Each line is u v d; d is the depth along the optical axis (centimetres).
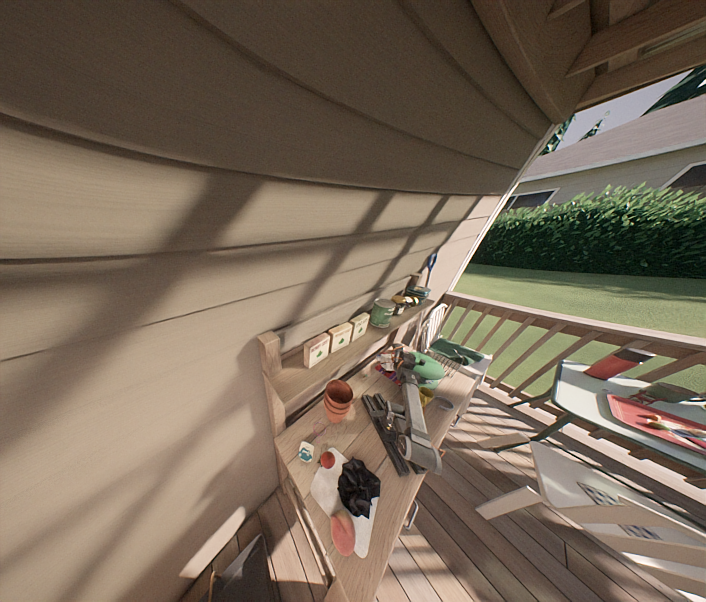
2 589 49.6
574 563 123.9
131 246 33.5
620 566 126.5
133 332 40.1
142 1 27.4
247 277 49.9
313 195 52.1
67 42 25.4
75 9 25.3
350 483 72.5
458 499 136.8
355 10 41.6
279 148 41.4
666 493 155.7
